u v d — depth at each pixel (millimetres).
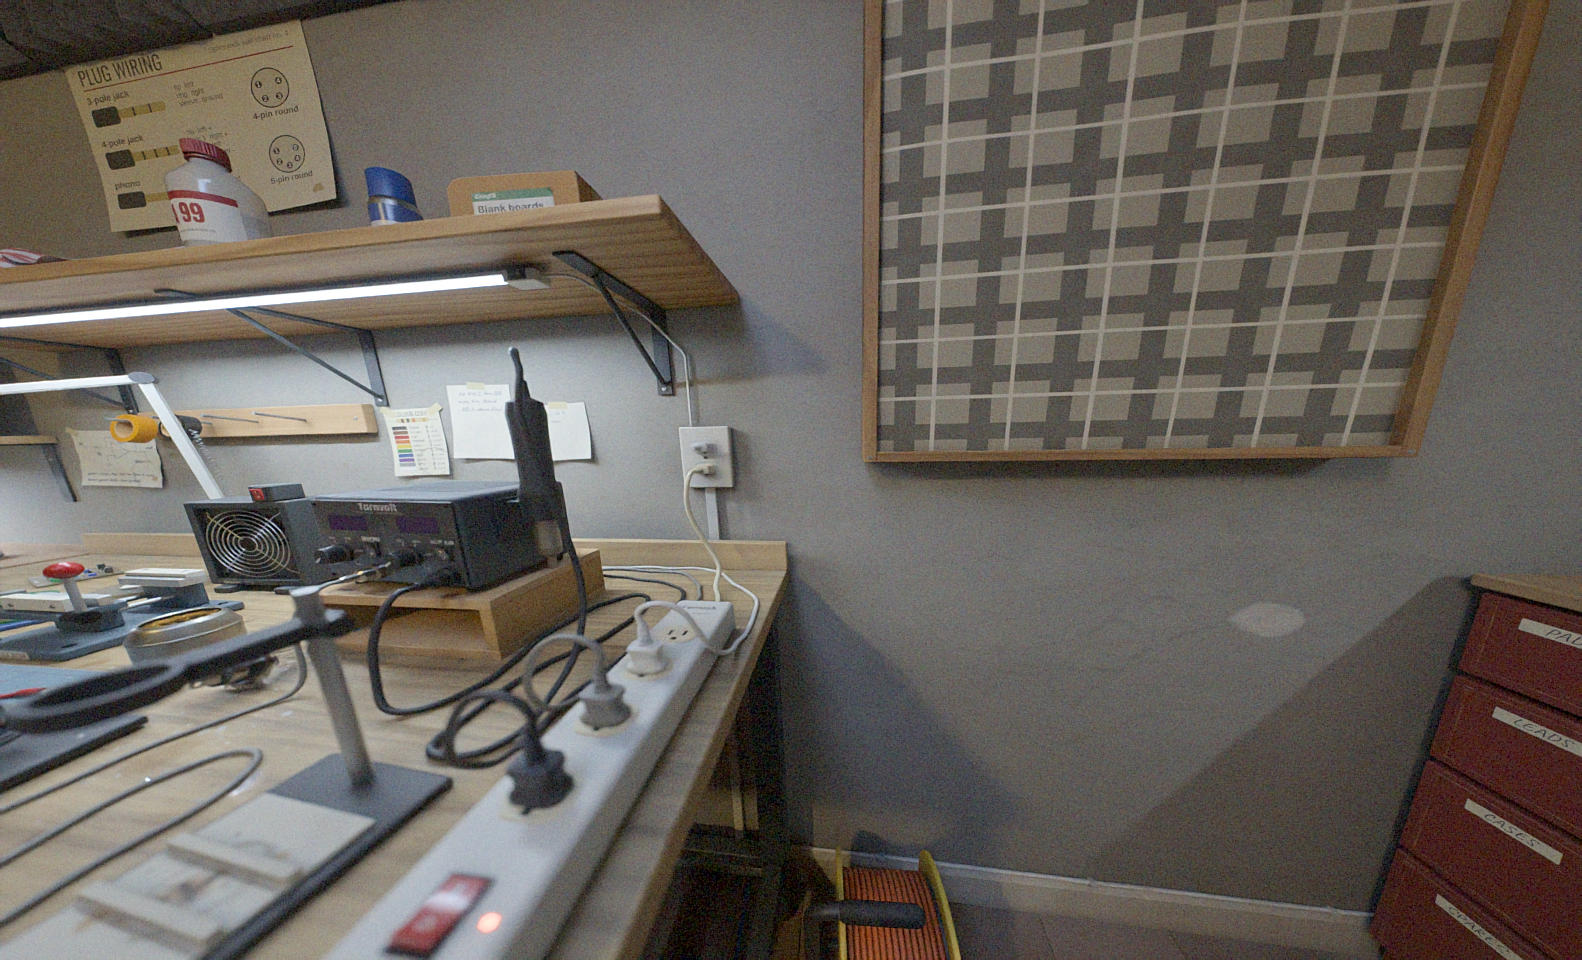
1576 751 435
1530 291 453
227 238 443
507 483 469
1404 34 381
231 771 263
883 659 656
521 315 593
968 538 596
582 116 546
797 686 688
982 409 501
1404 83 388
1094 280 452
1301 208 416
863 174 488
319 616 222
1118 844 669
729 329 579
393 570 398
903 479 591
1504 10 371
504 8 532
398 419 682
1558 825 447
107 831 224
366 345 655
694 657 327
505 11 532
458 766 220
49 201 686
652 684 292
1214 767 619
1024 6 412
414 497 378
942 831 710
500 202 409
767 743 623
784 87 508
